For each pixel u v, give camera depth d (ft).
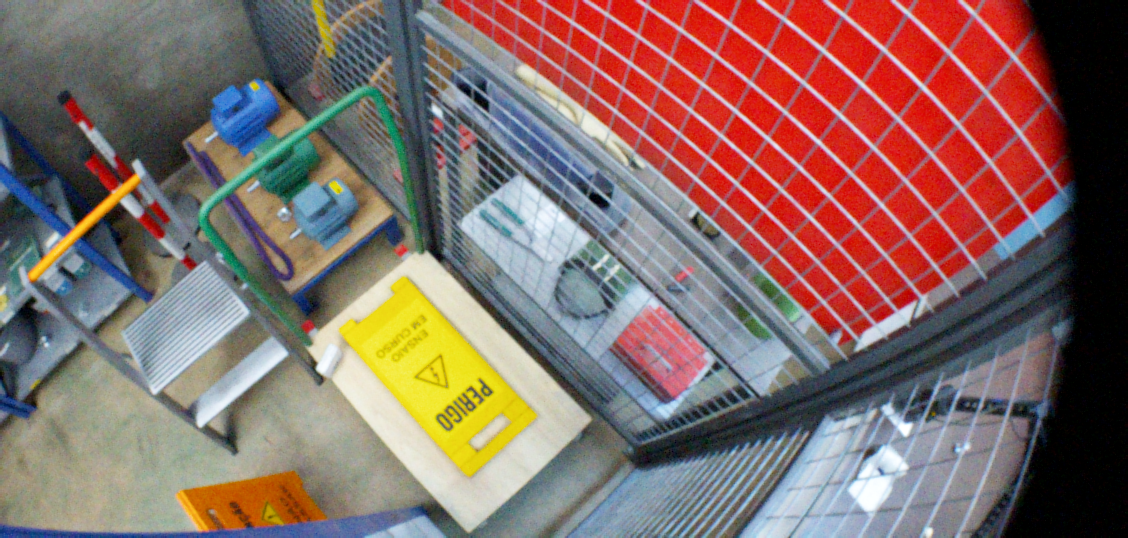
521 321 6.404
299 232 5.942
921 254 1.548
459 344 5.660
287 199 6.406
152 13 5.424
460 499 5.061
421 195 5.477
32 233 5.023
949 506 3.083
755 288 2.479
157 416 5.996
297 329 5.240
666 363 4.752
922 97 1.227
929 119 1.245
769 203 2.043
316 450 5.885
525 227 5.805
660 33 2.057
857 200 1.716
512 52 2.994
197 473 5.713
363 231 6.249
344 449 5.895
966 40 0.965
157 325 4.949
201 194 7.350
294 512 5.026
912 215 1.507
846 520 3.213
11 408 5.457
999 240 1.176
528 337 6.017
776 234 2.228
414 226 5.559
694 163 2.414
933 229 1.443
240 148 6.751
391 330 5.731
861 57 1.356
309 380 6.238
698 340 3.182
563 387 6.175
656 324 5.033
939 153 1.273
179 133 7.098
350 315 5.891
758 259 2.434
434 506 5.620
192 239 4.320
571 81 2.760
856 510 3.237
